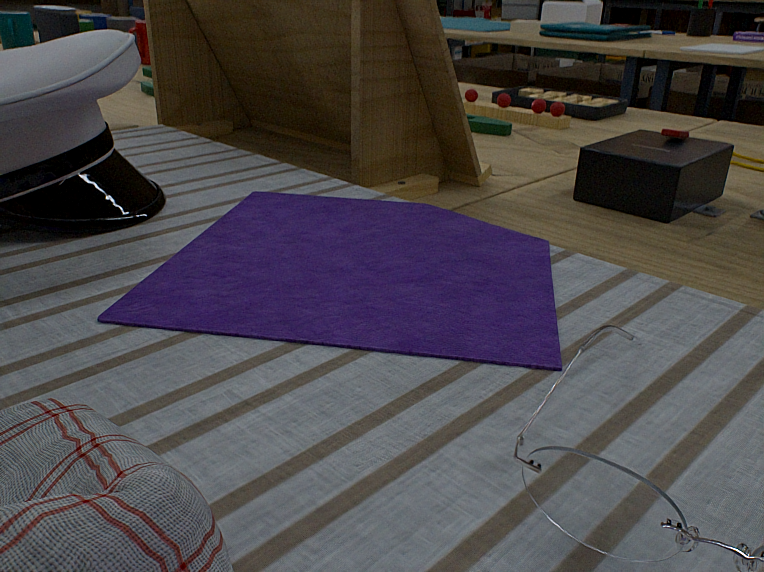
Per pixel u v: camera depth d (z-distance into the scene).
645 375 0.314
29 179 0.435
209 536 0.185
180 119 0.908
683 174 0.622
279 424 0.274
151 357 0.320
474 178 0.729
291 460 0.255
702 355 0.332
